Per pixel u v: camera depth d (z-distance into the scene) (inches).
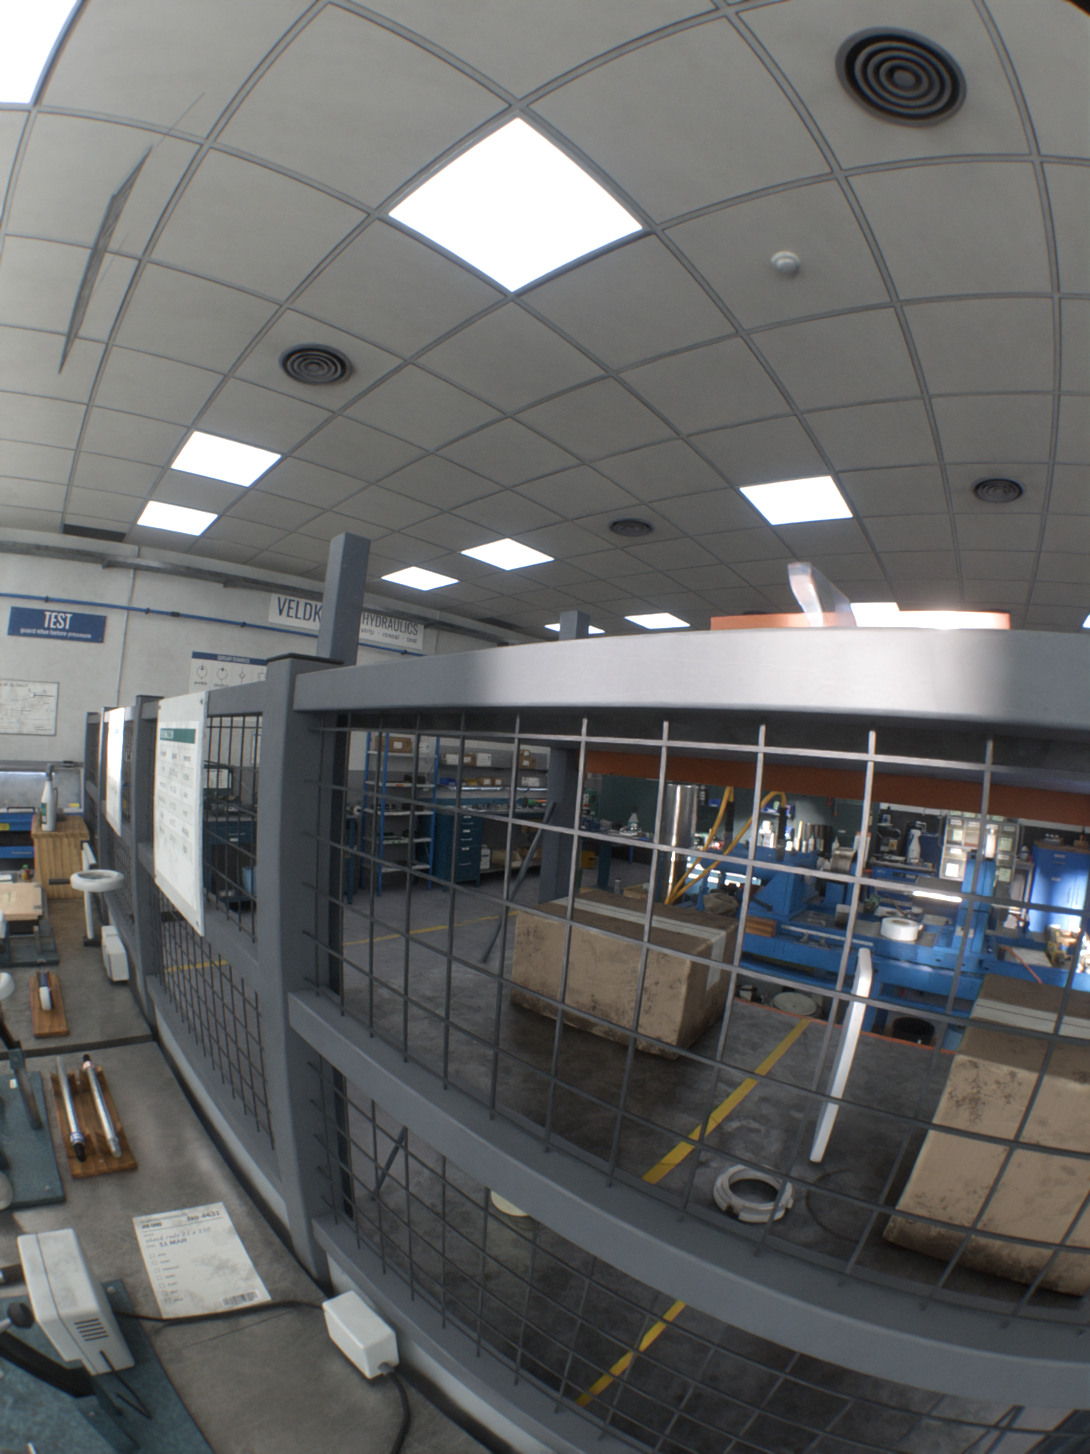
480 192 41.69
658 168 36.09
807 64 16.77
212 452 103.83
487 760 284.52
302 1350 16.61
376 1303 18.04
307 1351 16.63
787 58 16.81
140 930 44.33
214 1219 23.84
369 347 73.35
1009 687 6.17
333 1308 17.12
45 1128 25.26
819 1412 12.19
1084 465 62.32
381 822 231.59
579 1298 21.04
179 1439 9.13
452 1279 21.85
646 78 23.52
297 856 20.94
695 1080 20.10
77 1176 22.75
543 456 111.37
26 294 39.38
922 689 7.08
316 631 217.77
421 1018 24.22
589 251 51.34
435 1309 16.31
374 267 54.50
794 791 26.48
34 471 93.97
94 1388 8.66
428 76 23.95
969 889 66.38
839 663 7.94
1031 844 209.06
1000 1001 12.66
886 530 118.70
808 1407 12.64
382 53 20.05
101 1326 11.43
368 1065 16.79
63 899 71.81
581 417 94.41
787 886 87.90
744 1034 24.11
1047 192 17.92
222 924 27.29
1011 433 64.61
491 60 22.28
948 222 30.38
